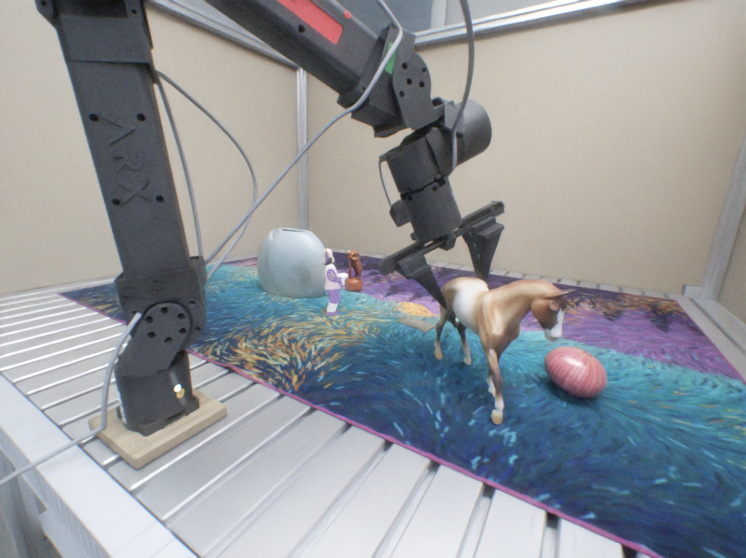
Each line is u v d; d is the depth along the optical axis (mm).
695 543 240
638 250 895
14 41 686
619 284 931
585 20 859
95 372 437
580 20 864
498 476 293
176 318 294
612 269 933
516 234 1042
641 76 826
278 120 1277
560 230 979
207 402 361
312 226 1455
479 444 329
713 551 235
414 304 731
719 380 458
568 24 878
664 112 817
